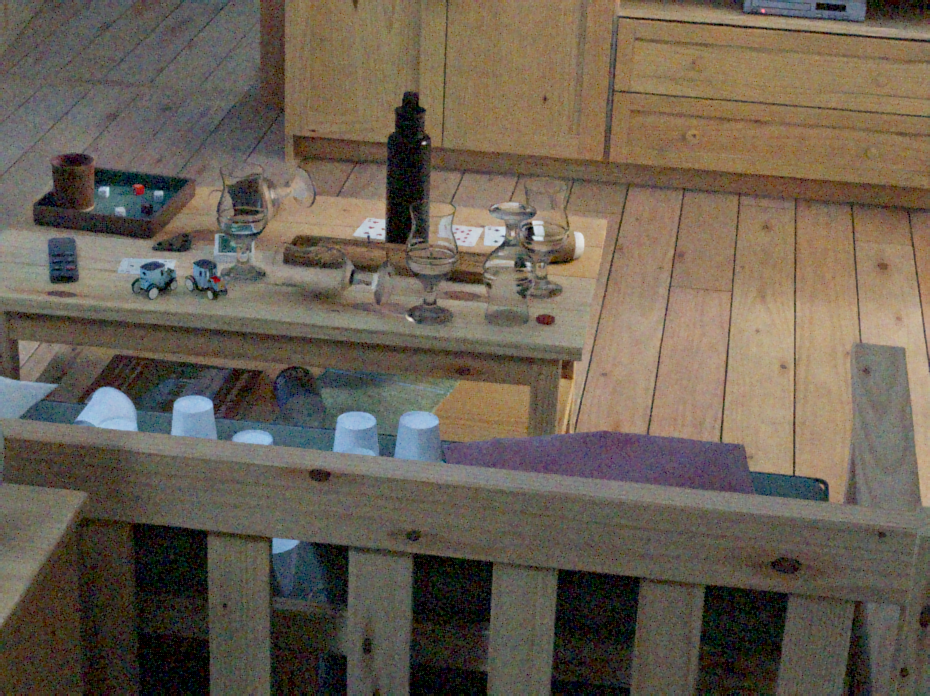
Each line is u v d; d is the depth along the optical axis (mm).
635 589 1956
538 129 4973
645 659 1939
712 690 2042
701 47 4830
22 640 1777
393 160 3393
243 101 5527
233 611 1985
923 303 4444
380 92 4993
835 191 4990
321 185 4965
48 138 5202
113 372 3621
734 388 4025
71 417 2834
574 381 3710
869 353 2682
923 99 4795
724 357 4154
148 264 3250
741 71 4840
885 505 2310
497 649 1959
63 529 1819
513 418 3538
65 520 1831
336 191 4932
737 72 4842
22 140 5182
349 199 3678
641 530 1872
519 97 4946
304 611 2077
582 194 4975
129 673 2034
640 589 1909
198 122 5356
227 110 5453
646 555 1882
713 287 4481
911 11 4913
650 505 1860
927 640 1864
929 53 4748
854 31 4776
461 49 4910
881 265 4633
